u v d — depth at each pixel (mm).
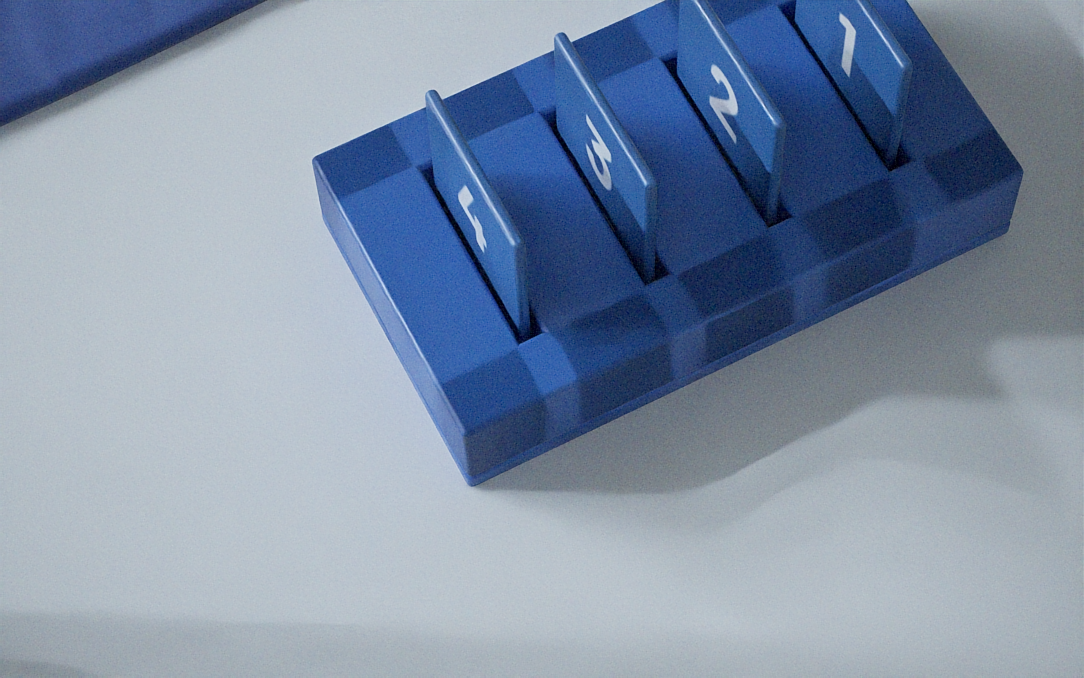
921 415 430
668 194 426
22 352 439
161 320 441
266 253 446
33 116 460
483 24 466
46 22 465
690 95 436
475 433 409
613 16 466
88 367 438
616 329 416
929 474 425
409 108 458
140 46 462
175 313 442
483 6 467
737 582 418
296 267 445
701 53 421
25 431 433
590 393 417
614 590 418
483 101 435
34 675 414
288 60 463
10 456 431
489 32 465
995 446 427
